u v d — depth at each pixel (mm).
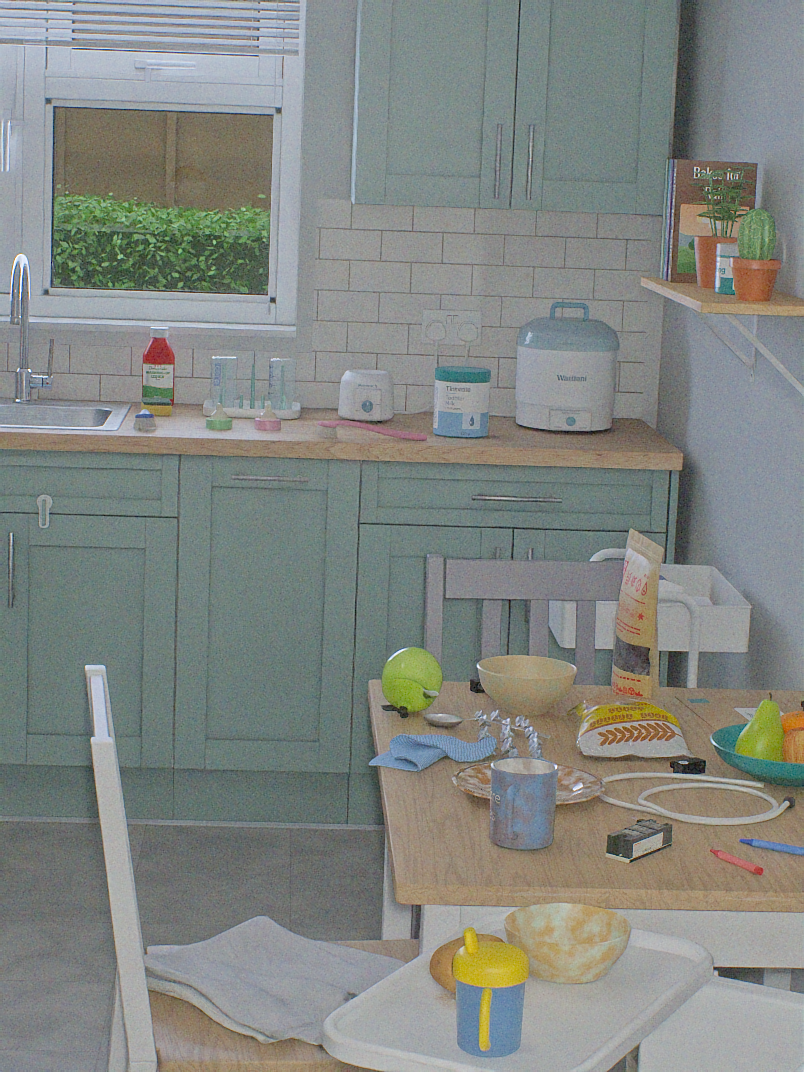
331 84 5564
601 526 5169
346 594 5169
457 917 2686
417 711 3412
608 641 4245
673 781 3108
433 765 3141
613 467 5117
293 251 5778
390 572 5173
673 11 5244
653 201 5316
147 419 5145
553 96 5273
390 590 5180
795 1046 2350
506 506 5159
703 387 5113
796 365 4188
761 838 2867
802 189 4180
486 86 5254
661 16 5245
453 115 5270
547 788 2772
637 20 5252
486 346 5682
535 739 3239
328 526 5141
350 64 5558
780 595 4263
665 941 2454
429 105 5264
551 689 3399
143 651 5171
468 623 5201
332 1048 2165
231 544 5146
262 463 5110
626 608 3475
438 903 2646
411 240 5629
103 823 2751
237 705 5210
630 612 3456
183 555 5137
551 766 2815
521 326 5677
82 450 5057
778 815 2968
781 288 4334
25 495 5105
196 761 5220
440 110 5267
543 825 2778
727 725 3412
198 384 5666
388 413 5446
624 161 5306
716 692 3624
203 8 5555
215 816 5311
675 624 4245
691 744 3304
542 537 5167
